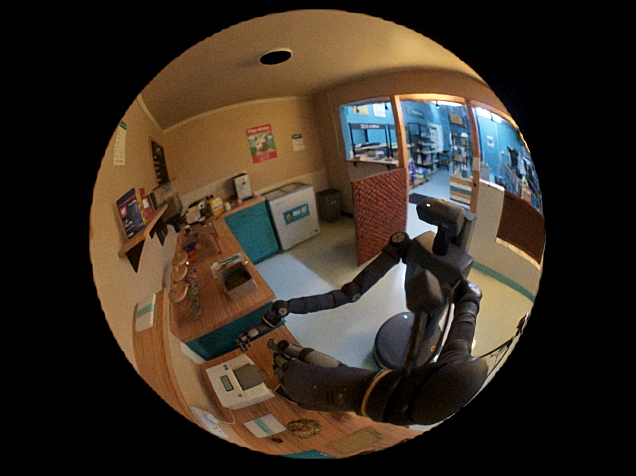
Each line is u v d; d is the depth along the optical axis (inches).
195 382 15.59
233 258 42.81
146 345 7.96
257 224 93.05
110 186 10.89
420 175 182.69
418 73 43.11
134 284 15.55
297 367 6.09
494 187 43.37
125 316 8.82
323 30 19.56
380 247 88.43
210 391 16.86
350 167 111.94
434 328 35.89
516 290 37.32
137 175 25.80
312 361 6.31
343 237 112.21
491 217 49.64
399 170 76.91
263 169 105.74
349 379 4.95
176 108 42.39
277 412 15.24
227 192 96.90
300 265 95.35
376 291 71.20
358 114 132.11
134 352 5.83
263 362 24.17
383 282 74.68
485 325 36.99
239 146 91.49
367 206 73.67
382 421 2.63
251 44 21.38
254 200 88.15
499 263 49.58
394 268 80.62
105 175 7.78
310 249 106.83
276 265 98.42
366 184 70.02
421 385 3.37
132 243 14.59
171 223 38.29
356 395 4.01
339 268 88.35
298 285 82.55
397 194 81.34
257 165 102.54
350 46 30.60
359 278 30.97
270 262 101.68
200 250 51.35
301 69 51.17
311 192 105.38
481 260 59.86
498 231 49.97
